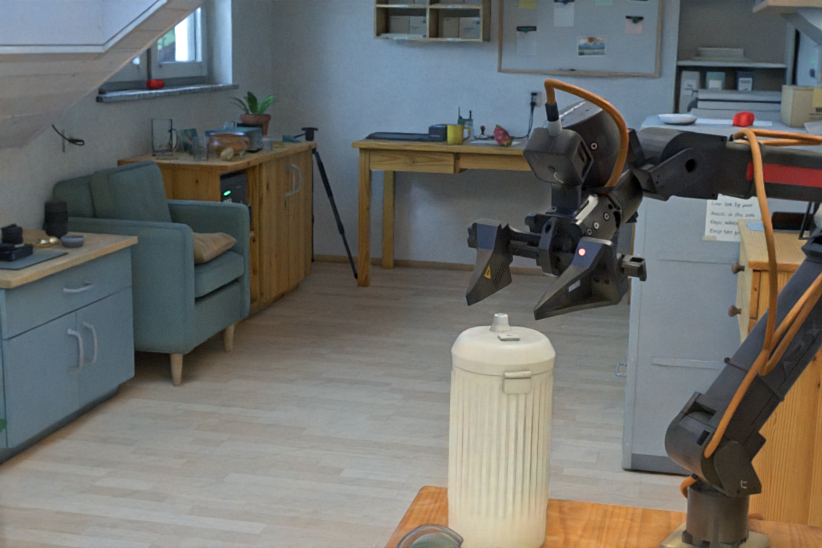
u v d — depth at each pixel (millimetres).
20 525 3068
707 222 3349
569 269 975
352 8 6390
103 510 3176
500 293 5985
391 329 5201
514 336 1172
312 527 3098
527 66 6238
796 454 2662
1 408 3402
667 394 3472
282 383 4363
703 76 6031
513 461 1170
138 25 3638
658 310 3429
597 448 3748
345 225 6642
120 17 3626
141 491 3312
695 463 1162
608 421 4016
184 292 4163
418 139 6005
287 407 4084
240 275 4616
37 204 4269
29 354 3475
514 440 1165
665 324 3433
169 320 4186
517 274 6476
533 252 1032
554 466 3582
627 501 3324
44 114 3942
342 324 5270
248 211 4681
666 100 6130
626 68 6130
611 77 6167
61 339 3651
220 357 4691
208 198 4790
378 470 3514
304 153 5753
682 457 1183
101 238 3998
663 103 6137
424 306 5658
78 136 4523
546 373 1172
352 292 5928
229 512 3182
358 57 6436
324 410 4061
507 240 1044
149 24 3747
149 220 4447
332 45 6454
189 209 4684
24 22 3215
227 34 5947
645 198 3372
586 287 998
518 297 5902
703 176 1090
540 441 1184
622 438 3848
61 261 3588
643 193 1102
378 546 2993
